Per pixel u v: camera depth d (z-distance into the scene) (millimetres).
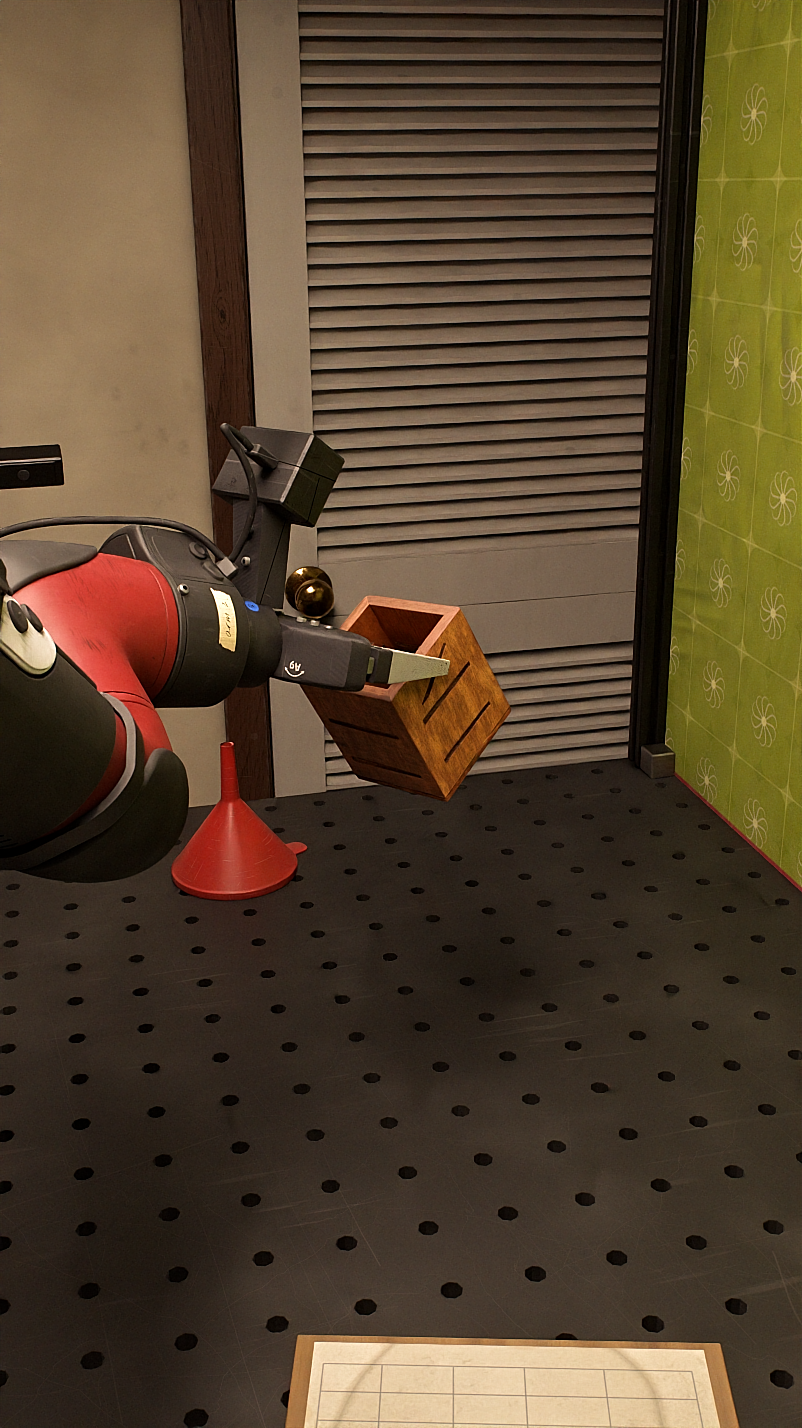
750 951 1119
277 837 1265
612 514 1957
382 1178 871
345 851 1299
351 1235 824
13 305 1671
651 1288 781
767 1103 935
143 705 662
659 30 1739
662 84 1256
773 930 1150
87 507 1774
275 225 1709
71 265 1671
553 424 1893
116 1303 777
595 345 1868
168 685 756
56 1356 742
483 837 1322
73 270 1673
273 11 1626
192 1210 846
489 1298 776
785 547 1180
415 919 1177
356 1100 945
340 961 1115
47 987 1085
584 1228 826
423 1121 923
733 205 1210
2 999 1070
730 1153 888
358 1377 721
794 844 1215
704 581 1338
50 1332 758
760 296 1179
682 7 1214
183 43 1606
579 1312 765
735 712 1301
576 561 1956
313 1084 963
